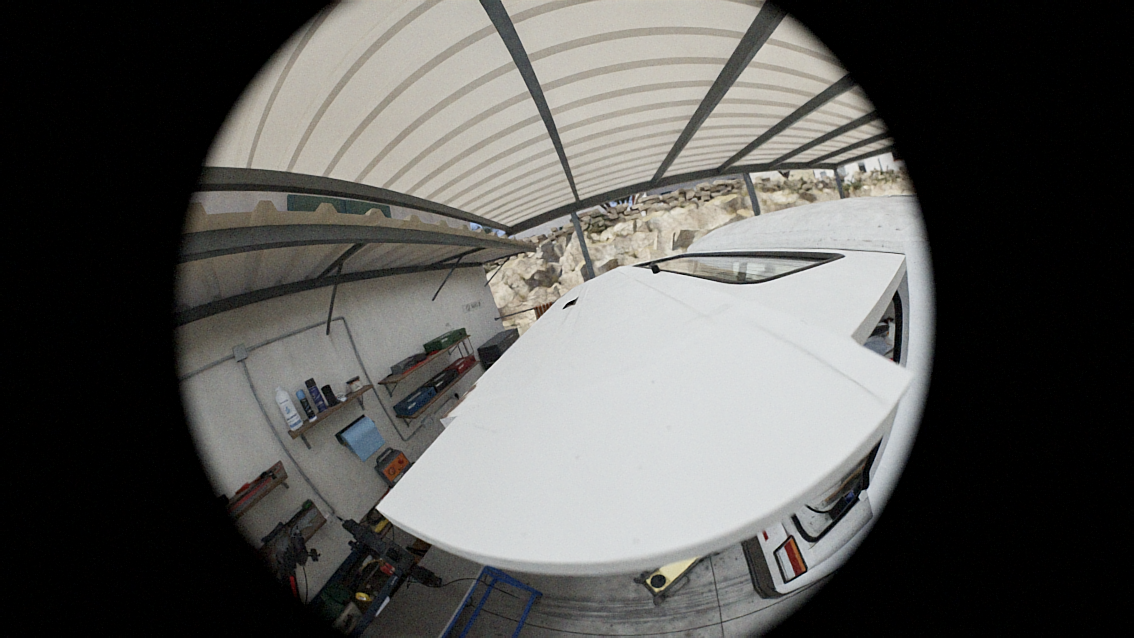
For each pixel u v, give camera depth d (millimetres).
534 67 514
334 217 452
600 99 788
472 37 315
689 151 1527
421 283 1924
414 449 1343
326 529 441
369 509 775
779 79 353
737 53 305
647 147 1430
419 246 1229
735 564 494
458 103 596
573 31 354
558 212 2637
